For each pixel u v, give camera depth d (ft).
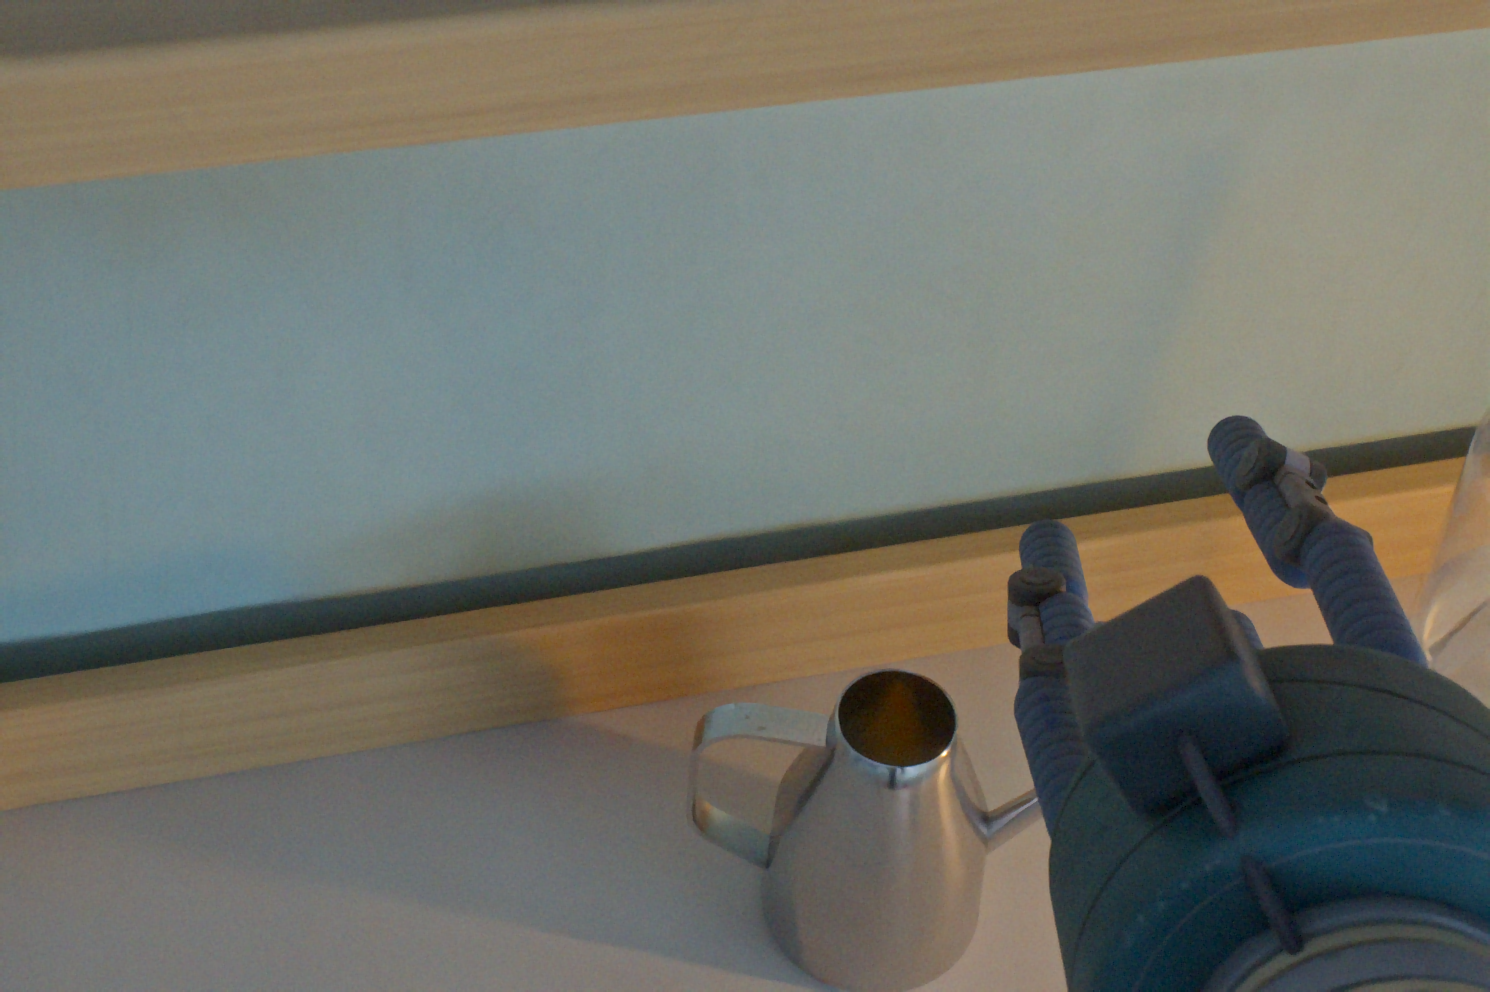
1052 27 1.149
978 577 2.698
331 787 2.612
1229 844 1.092
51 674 2.591
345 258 2.222
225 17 1.047
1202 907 1.103
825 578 2.643
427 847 2.552
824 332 2.482
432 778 2.628
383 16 1.054
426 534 2.571
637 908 2.500
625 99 1.114
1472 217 2.614
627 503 2.620
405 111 1.085
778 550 2.761
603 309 2.367
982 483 2.763
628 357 2.433
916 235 2.402
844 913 2.313
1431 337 2.769
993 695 2.763
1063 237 2.463
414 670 2.555
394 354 2.340
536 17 1.065
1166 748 1.131
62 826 2.554
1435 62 2.402
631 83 1.107
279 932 2.456
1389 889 1.094
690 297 2.387
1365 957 1.049
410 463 2.473
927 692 2.306
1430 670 1.244
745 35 1.102
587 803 2.609
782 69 1.125
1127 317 2.593
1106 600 2.806
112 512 2.412
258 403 2.344
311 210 2.164
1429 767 1.112
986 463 2.735
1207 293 2.597
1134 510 2.754
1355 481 2.810
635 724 2.704
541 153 2.183
